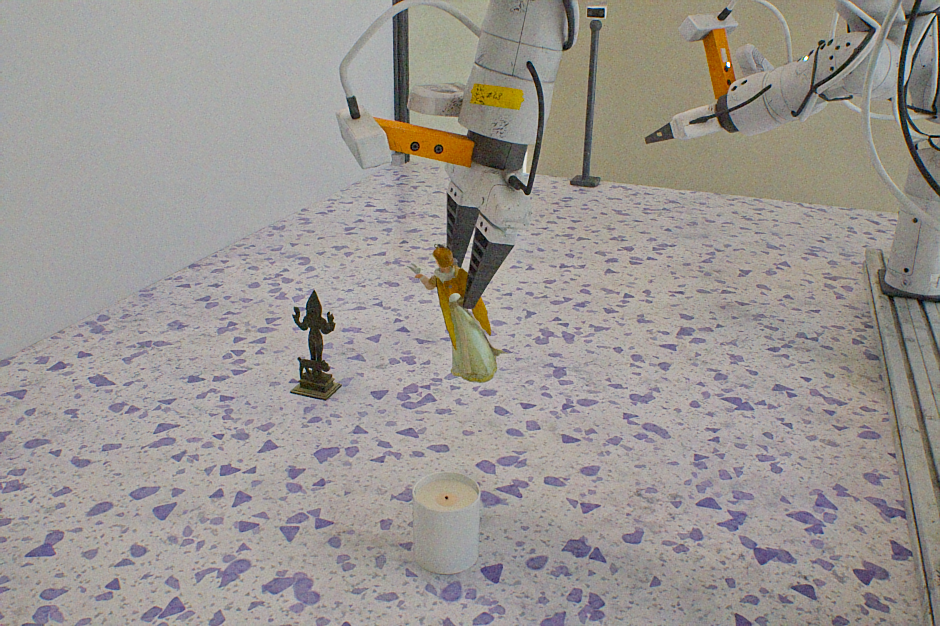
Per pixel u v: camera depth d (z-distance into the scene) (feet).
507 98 2.189
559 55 2.212
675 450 2.959
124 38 3.908
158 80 4.170
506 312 4.079
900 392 3.096
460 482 2.437
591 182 6.274
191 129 4.468
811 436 3.053
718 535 2.523
